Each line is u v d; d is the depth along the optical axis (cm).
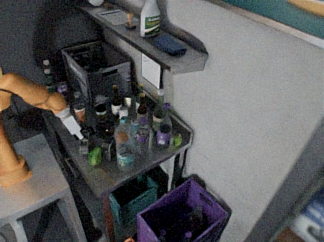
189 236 126.8
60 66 180.9
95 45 182.1
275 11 80.0
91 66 180.8
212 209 144.3
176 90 141.5
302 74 81.5
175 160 157.7
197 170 155.0
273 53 87.0
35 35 158.3
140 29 127.2
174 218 164.8
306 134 88.2
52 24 161.1
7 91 95.9
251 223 131.7
